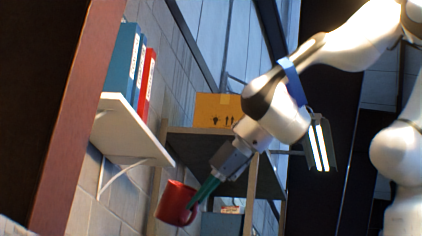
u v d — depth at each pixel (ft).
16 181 6.141
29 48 6.507
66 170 6.165
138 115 10.052
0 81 6.457
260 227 25.524
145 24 13.024
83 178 10.658
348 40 6.200
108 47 6.627
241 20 24.023
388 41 6.250
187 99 15.869
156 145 10.622
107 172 11.567
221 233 13.348
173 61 14.761
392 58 50.404
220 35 21.205
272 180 15.964
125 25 9.681
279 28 27.897
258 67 27.728
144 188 13.336
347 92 32.351
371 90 55.808
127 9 12.120
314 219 30.917
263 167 15.175
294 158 31.862
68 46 6.444
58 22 6.536
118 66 9.517
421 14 5.881
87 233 10.873
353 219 55.691
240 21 23.877
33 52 6.487
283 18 32.844
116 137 10.485
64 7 6.573
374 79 54.037
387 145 5.738
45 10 6.598
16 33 6.578
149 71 10.236
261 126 6.560
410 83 53.394
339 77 32.621
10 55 6.520
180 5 17.170
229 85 22.302
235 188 16.854
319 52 6.197
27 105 6.339
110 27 6.605
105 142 10.751
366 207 55.796
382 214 80.331
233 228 13.340
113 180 11.826
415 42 6.204
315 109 32.365
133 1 12.379
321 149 21.985
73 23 6.506
